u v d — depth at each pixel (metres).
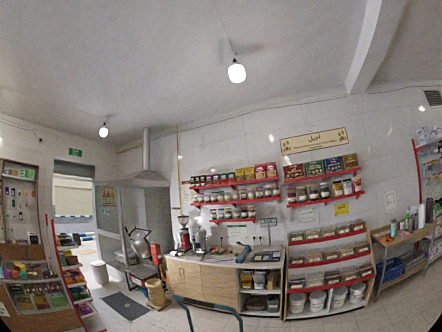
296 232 1.882
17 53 0.489
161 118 2.723
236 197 2.208
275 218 1.968
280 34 1.218
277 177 2.002
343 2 0.696
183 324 1.359
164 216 2.842
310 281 1.300
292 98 2.234
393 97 1.510
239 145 2.491
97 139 3.154
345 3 0.697
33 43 0.565
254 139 2.409
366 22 0.763
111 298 1.648
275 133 2.293
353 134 1.806
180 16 0.993
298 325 1.086
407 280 0.692
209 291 1.707
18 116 1.342
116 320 1.153
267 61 1.604
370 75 1.351
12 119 1.245
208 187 2.371
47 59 0.853
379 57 1.012
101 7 0.681
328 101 2.018
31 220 1.447
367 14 0.676
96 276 1.998
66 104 1.686
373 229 1.455
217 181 2.351
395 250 1.169
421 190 1.102
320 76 1.807
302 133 2.130
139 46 1.212
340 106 1.931
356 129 1.791
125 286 2.163
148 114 2.520
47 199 1.905
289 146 2.176
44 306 0.426
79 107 1.866
